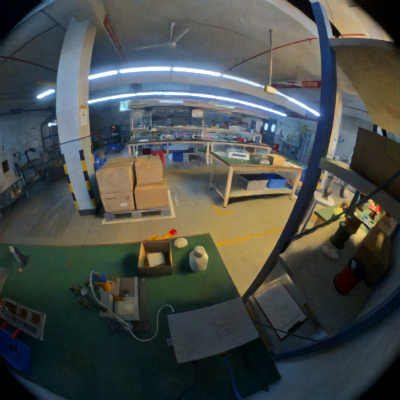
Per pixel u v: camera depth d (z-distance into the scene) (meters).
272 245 1.674
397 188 0.096
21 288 0.246
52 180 2.960
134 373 0.194
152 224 1.916
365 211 1.084
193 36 1.739
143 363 0.232
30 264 0.376
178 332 0.289
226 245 1.674
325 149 0.266
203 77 2.757
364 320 0.098
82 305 0.343
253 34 1.375
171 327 0.300
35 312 0.206
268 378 0.178
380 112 0.187
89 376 0.125
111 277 0.483
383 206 0.121
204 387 0.180
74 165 1.502
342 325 0.175
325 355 0.144
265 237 1.802
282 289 0.673
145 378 0.187
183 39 1.864
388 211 0.109
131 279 0.486
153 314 0.389
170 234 1.683
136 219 1.973
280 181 2.711
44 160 3.153
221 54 2.552
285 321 0.500
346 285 0.257
